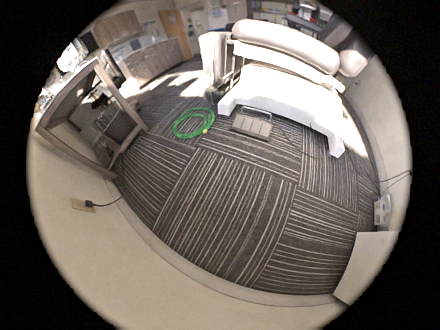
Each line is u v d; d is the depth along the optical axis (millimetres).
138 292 89
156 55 1330
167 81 1412
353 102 607
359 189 315
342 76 156
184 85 1121
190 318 74
